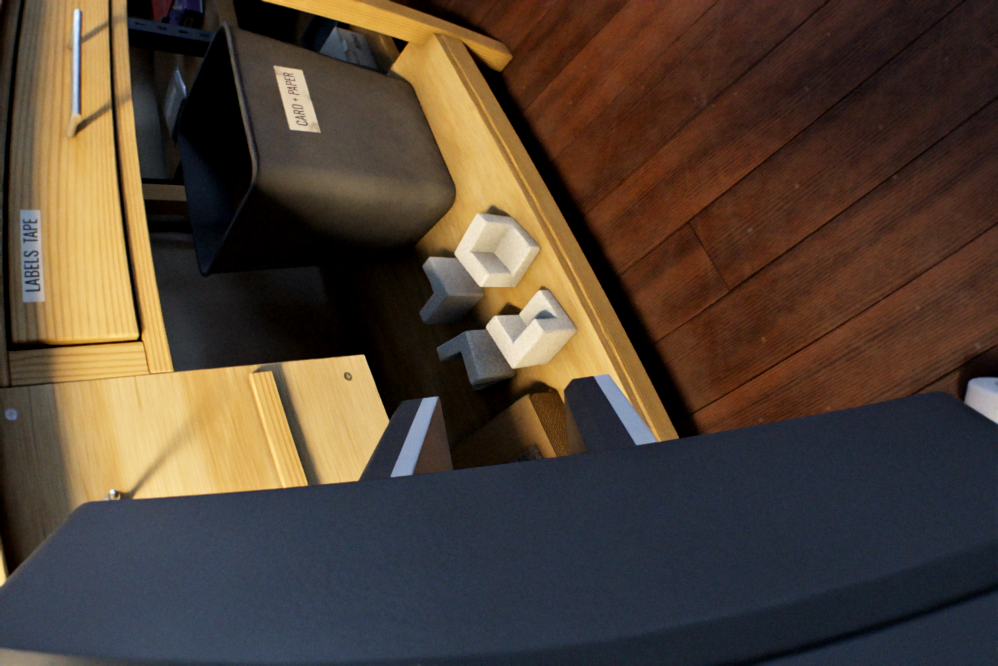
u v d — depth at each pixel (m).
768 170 0.800
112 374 0.373
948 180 0.629
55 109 0.427
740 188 0.833
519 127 1.118
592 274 0.859
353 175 0.799
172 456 0.375
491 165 0.902
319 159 0.765
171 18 1.020
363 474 0.082
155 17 1.149
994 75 0.568
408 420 0.102
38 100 0.419
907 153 0.662
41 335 0.345
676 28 0.873
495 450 0.849
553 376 0.848
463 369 0.976
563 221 0.887
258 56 0.772
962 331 0.635
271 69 0.779
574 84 1.022
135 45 0.803
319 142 0.780
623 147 0.965
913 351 0.681
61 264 0.377
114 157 0.449
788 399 0.808
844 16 0.691
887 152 0.680
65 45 0.462
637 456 0.050
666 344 0.942
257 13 1.616
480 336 0.870
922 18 0.618
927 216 0.654
